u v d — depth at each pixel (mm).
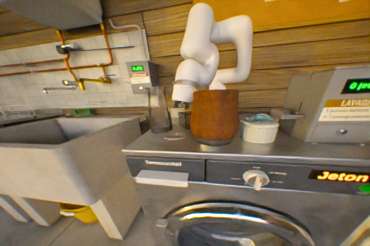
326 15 555
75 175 429
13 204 777
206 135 302
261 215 313
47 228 804
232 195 337
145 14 669
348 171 248
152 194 393
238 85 750
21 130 743
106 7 683
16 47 856
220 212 326
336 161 244
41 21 647
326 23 568
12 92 1040
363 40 581
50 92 979
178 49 717
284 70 680
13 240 744
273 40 631
